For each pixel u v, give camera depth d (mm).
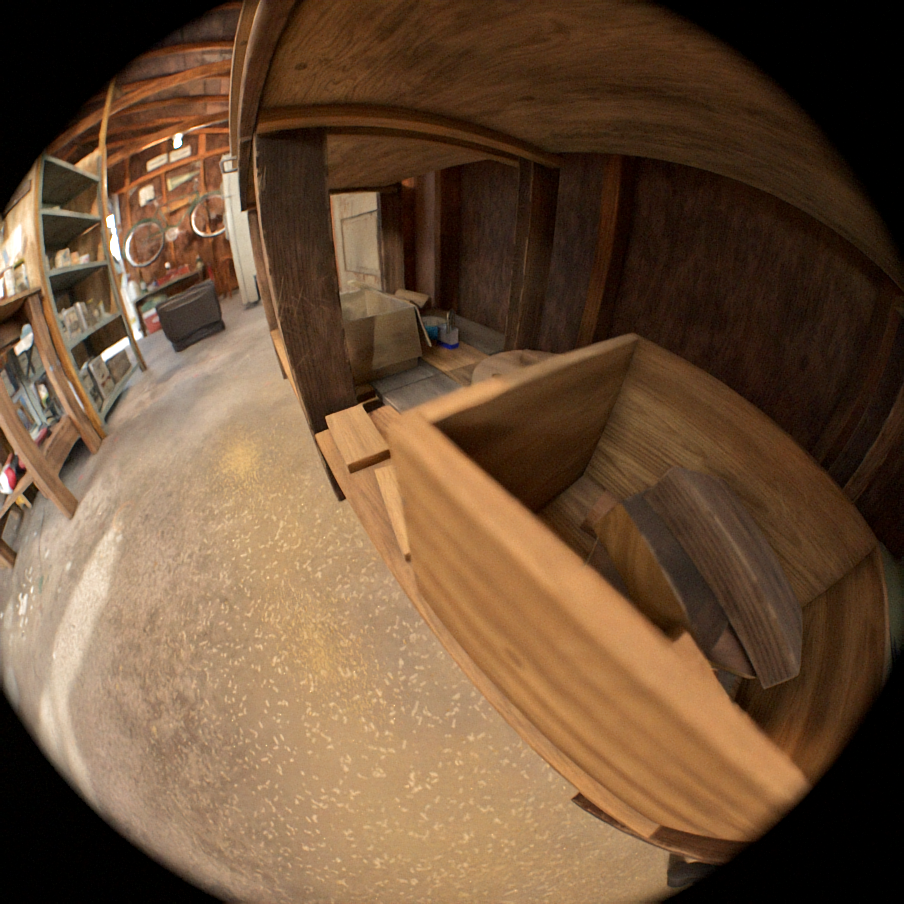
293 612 394
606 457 304
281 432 735
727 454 176
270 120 116
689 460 214
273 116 114
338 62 63
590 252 531
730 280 294
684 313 418
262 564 452
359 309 663
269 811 123
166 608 340
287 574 444
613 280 493
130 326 1071
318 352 368
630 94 68
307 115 132
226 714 235
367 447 369
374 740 256
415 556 184
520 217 424
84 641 186
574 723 89
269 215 216
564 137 218
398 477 136
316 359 372
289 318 314
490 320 932
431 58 74
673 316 444
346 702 296
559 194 495
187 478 596
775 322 246
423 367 574
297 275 286
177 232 1855
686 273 370
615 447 288
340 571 458
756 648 91
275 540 493
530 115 173
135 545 421
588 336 576
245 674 298
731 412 162
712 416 180
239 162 192
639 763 52
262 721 246
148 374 1221
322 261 293
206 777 128
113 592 315
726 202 205
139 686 198
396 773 219
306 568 457
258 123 112
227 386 961
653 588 150
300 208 231
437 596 187
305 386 386
